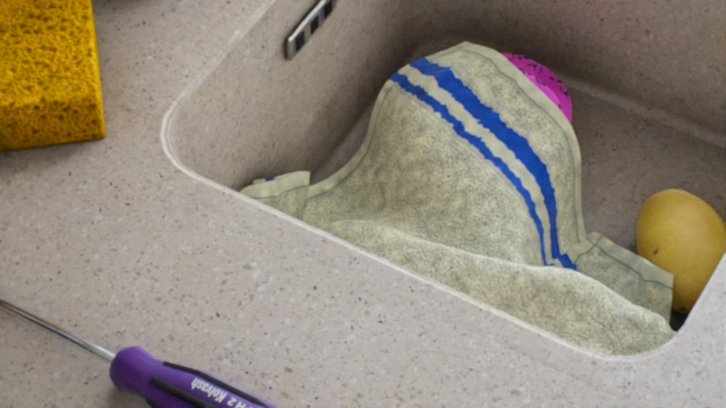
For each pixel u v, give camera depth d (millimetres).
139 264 933
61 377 886
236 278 927
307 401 875
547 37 1248
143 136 994
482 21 1271
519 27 1256
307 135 1170
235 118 1074
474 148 1126
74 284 925
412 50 1274
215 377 853
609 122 1233
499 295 1033
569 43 1241
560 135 1134
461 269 1042
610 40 1219
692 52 1188
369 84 1230
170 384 847
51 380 885
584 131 1228
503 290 1033
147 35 1049
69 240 945
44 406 874
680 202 1122
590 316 1026
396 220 1131
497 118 1139
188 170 978
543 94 1147
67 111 972
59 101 966
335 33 1156
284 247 940
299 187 1138
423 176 1127
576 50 1241
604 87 1249
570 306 1028
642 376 883
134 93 1017
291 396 877
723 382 881
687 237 1101
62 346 898
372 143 1188
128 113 1006
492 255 1080
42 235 947
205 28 1052
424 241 1064
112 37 1048
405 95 1164
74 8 1013
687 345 895
